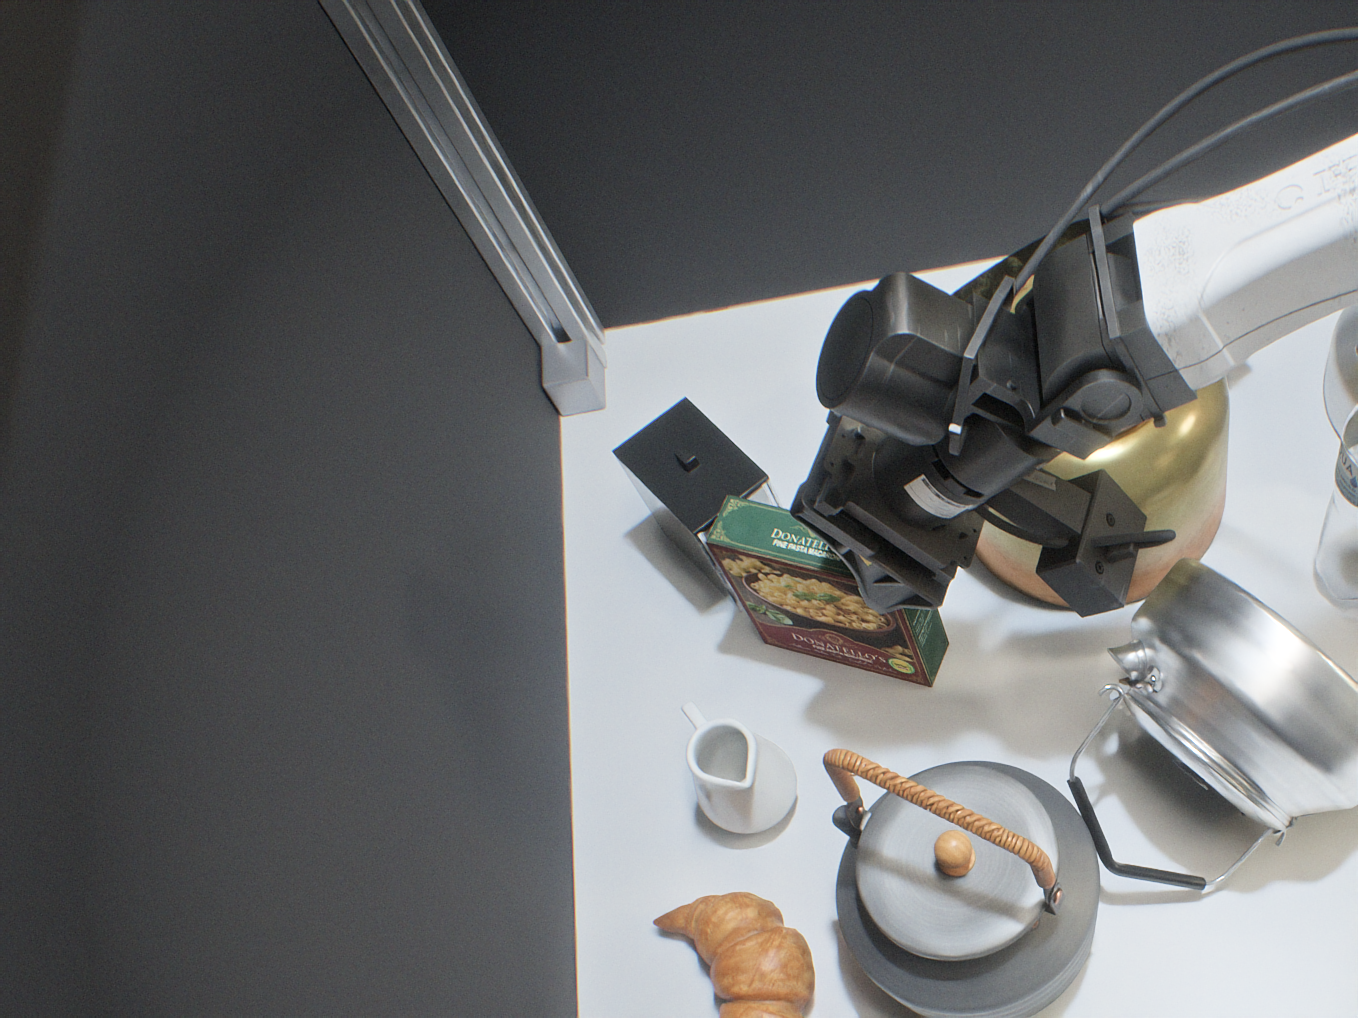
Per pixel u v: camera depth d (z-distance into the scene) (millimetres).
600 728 913
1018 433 638
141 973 464
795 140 924
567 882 861
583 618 948
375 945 618
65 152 506
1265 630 709
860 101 906
